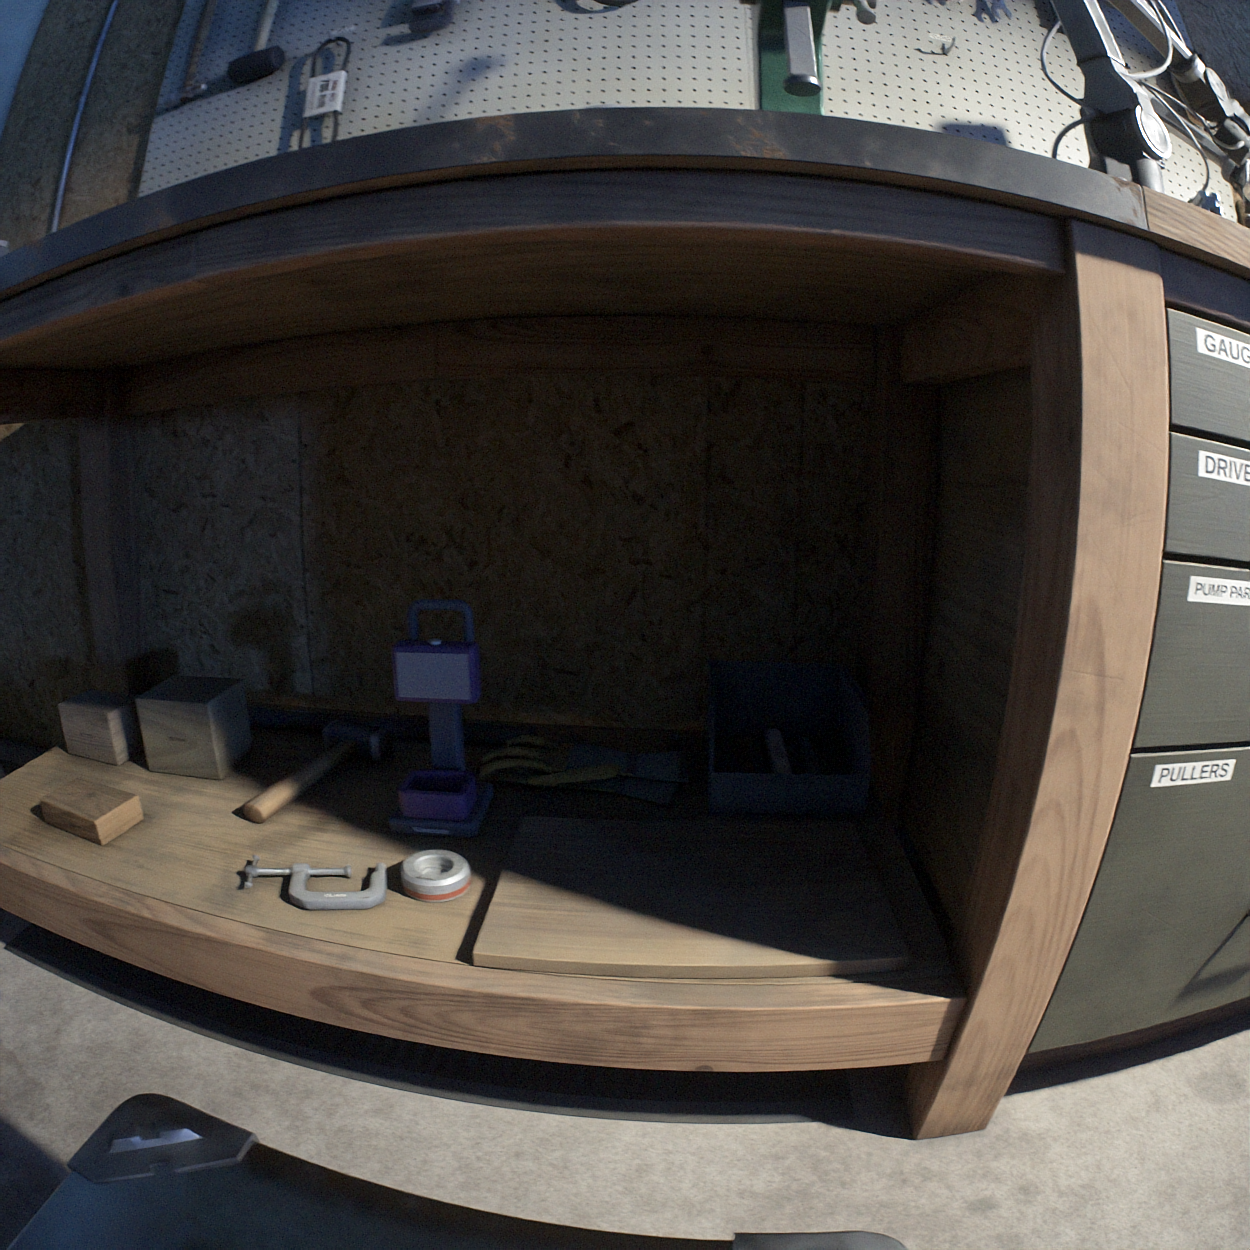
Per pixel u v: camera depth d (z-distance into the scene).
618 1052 0.612
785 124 0.400
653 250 0.679
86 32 1.029
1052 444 0.491
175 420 1.261
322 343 1.108
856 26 0.948
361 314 0.971
